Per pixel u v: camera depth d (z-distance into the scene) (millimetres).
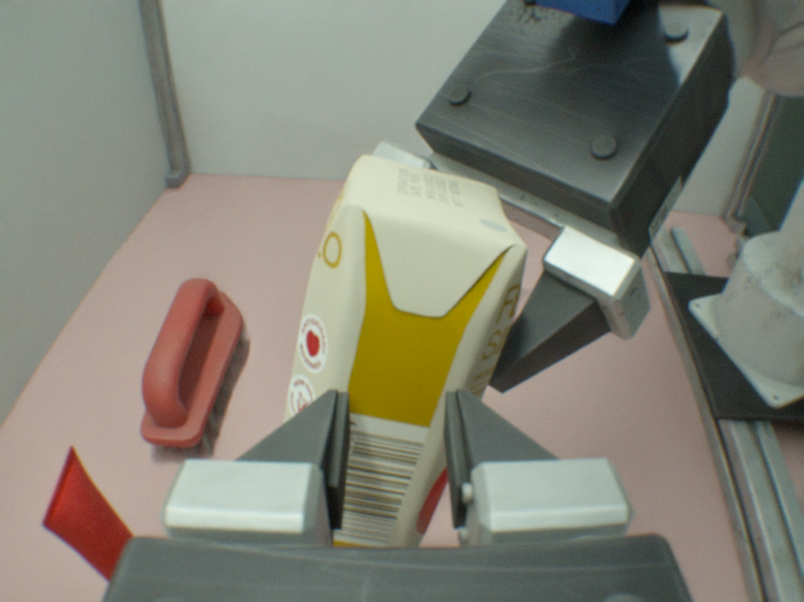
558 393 467
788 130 1890
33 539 340
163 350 374
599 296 115
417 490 122
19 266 427
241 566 54
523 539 66
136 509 369
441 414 112
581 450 424
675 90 116
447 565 55
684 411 453
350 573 54
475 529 70
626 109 121
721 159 643
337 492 84
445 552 56
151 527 360
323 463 83
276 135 682
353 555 56
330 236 101
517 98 136
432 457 118
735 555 351
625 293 114
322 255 103
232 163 713
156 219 644
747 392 410
